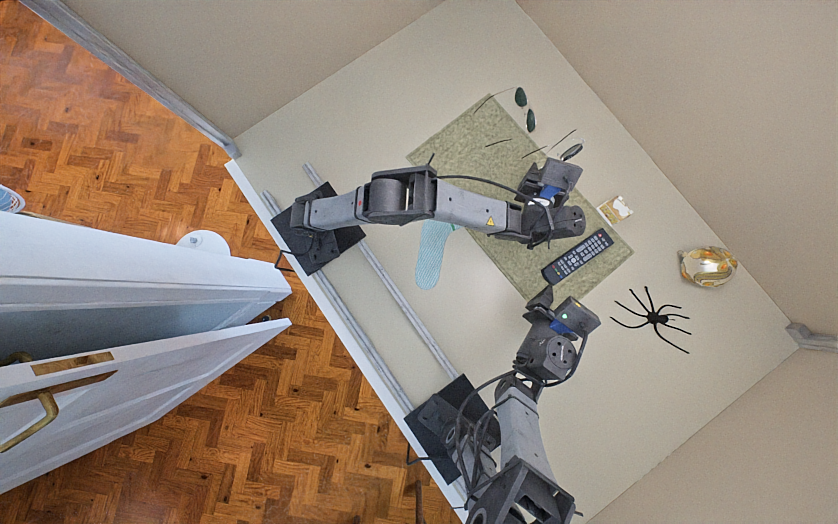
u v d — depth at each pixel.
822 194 0.577
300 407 1.546
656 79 0.702
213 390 1.559
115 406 0.971
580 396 0.762
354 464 1.510
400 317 0.790
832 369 0.677
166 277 0.853
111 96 1.767
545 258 0.802
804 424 0.619
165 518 1.487
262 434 1.531
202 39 0.606
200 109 0.725
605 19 0.717
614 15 0.696
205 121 0.727
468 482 0.417
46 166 1.717
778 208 0.652
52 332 0.722
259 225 1.665
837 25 0.447
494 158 0.837
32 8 0.423
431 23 0.894
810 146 0.551
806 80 0.506
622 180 0.831
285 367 1.571
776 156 0.601
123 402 0.991
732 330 0.779
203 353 1.048
